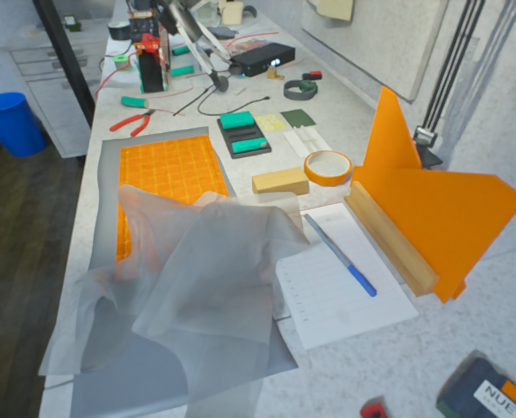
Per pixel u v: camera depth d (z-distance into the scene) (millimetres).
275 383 328
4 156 1973
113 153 643
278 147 654
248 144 623
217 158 625
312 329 363
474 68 532
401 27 642
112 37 1208
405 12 623
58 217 1569
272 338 361
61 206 1627
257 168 602
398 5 637
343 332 360
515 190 267
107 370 338
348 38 831
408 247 408
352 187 513
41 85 1521
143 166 605
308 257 439
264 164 611
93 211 522
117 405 314
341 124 719
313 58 1040
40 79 1502
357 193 502
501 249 451
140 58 851
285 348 352
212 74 781
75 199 1666
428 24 577
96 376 334
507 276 418
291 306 385
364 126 711
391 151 438
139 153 638
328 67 979
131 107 798
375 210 461
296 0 1130
